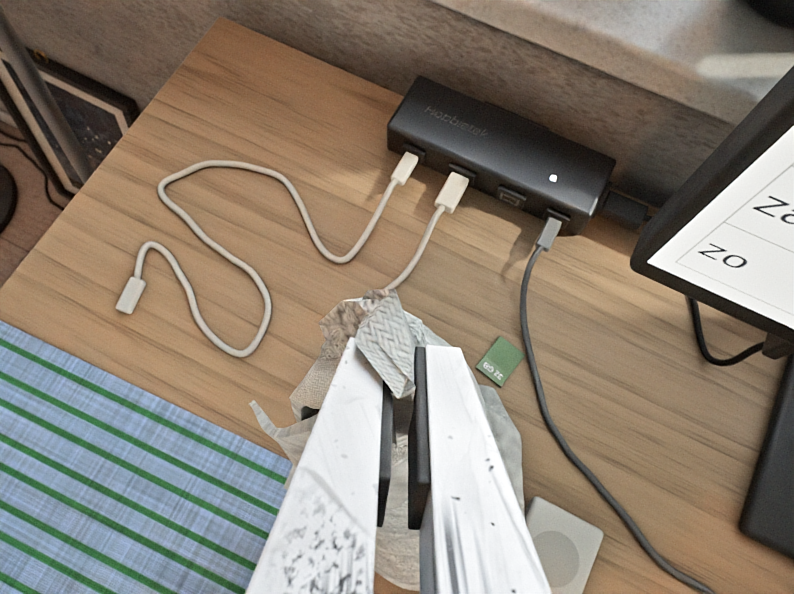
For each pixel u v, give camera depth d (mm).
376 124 509
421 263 466
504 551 77
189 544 393
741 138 237
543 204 458
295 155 497
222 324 446
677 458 419
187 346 440
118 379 429
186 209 478
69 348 437
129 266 460
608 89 438
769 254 268
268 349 440
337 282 459
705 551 399
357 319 117
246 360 437
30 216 1288
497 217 481
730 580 393
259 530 396
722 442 423
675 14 376
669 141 454
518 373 438
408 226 477
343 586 70
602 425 426
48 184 1315
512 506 83
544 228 455
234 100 515
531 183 451
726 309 325
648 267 326
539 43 397
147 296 452
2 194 1285
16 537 392
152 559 389
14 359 432
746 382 438
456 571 74
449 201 460
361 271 463
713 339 449
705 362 443
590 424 426
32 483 404
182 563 389
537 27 386
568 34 379
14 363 431
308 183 488
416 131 465
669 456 419
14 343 436
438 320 450
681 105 419
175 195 482
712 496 411
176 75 522
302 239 471
